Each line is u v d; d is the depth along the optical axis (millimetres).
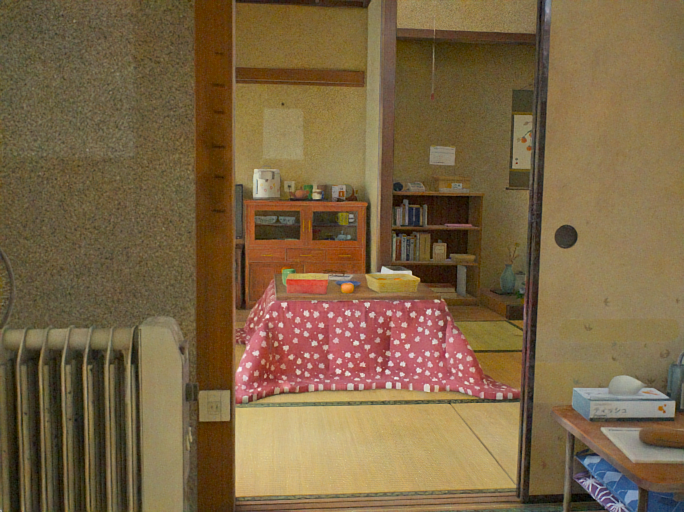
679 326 1978
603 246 1927
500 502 1996
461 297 5351
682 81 1901
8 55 1696
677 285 1964
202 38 1729
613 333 1958
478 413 2780
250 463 2243
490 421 2686
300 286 3203
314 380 3085
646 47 1880
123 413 1544
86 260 1768
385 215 4599
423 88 5427
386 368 3174
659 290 1959
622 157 1906
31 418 1477
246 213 4941
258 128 5321
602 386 1972
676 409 1822
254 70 5246
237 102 5284
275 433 2519
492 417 2734
